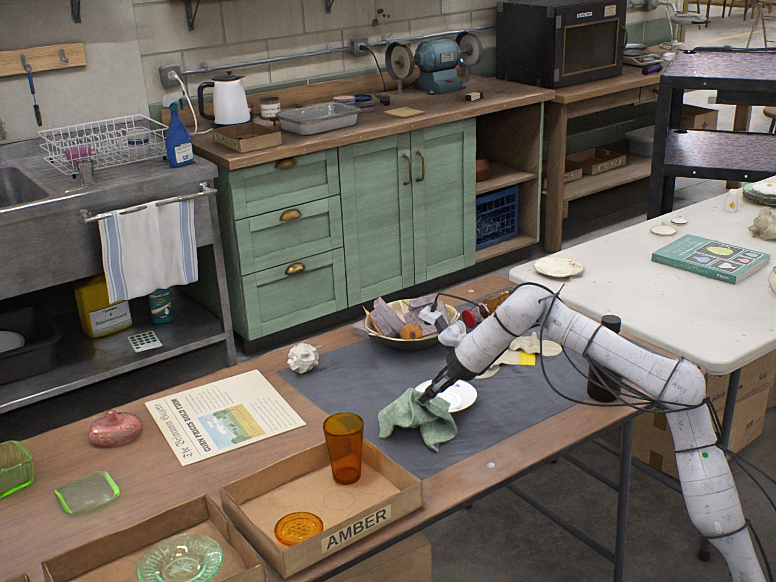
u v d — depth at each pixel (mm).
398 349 2136
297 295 3713
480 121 4627
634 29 5312
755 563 1527
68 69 3430
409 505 1595
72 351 3405
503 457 1751
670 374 1527
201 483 1712
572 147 5326
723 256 2578
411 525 1573
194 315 3659
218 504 1650
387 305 2237
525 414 1890
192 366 3667
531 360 2101
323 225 3675
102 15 3440
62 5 3341
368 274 3909
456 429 1818
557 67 4340
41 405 3425
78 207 2962
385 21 4235
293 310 3726
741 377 2782
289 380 2064
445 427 1842
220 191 3439
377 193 3791
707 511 1523
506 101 4000
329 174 3600
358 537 1538
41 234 2923
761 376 2846
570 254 2708
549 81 4381
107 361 3318
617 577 2227
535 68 4436
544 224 5055
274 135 3406
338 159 3606
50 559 1444
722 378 2725
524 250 4569
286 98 4023
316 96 4114
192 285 4016
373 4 4163
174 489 1697
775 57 3904
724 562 2487
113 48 3506
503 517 2704
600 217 5125
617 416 1870
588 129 5358
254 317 3608
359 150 3651
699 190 5504
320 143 3476
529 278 2553
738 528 1519
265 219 3487
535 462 1733
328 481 1695
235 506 1554
